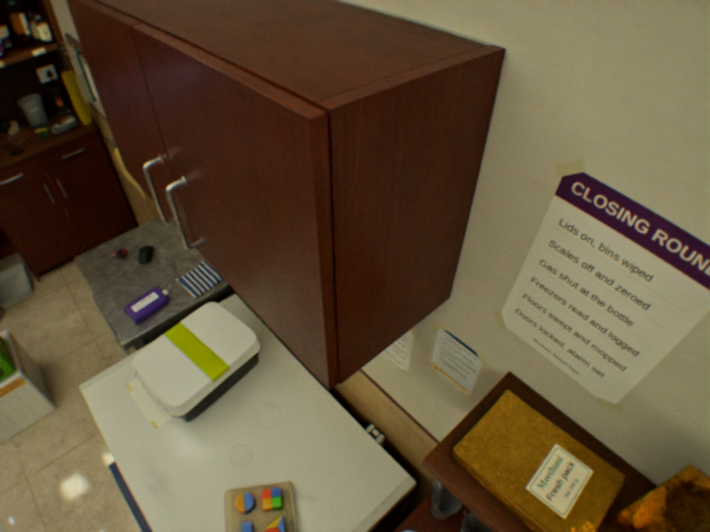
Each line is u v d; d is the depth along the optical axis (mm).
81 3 675
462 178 548
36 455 1989
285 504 1125
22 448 2009
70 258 2966
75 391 2257
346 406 1478
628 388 547
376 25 505
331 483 1177
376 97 363
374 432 1299
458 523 1048
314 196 383
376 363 1121
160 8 587
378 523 1130
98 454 2016
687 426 499
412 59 420
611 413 591
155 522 1086
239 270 674
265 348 1495
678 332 456
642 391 532
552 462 588
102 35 660
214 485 1164
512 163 528
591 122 428
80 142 2543
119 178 2889
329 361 573
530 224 552
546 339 625
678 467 536
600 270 502
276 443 1257
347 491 1162
